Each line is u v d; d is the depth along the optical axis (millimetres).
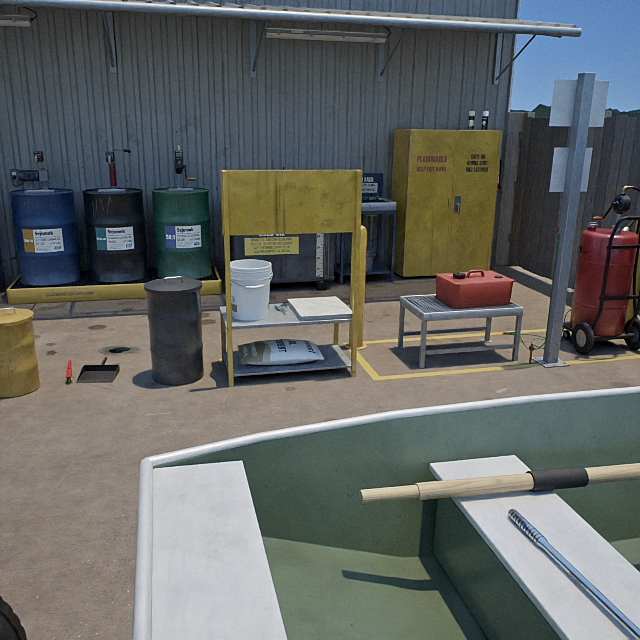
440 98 7344
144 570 1004
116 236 6240
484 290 4690
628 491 1779
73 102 6451
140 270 6490
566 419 1760
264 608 961
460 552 1448
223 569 1041
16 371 4050
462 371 4626
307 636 1208
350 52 6958
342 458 1537
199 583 1008
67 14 6218
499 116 7587
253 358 4404
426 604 1437
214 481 1295
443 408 1650
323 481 1513
